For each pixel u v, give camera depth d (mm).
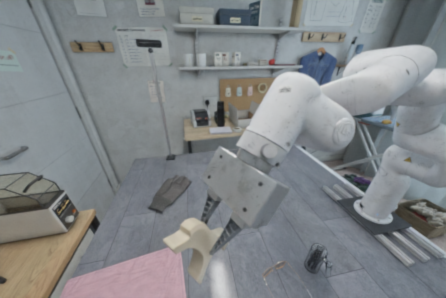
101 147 1768
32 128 1016
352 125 242
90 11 1286
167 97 1706
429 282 494
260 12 1401
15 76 949
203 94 1767
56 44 1291
